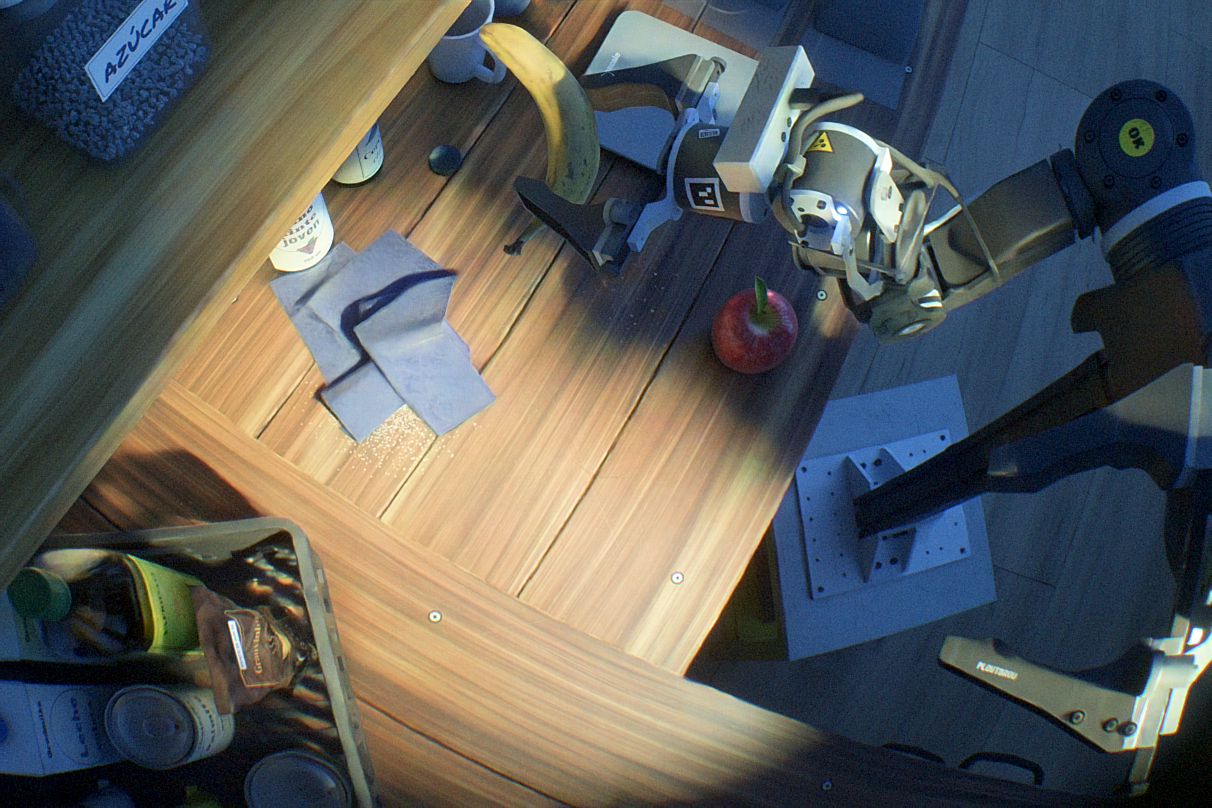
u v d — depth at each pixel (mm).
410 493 715
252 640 484
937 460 832
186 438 741
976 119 1969
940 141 1938
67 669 585
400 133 942
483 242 866
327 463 731
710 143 557
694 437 740
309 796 507
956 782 492
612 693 596
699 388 769
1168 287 474
